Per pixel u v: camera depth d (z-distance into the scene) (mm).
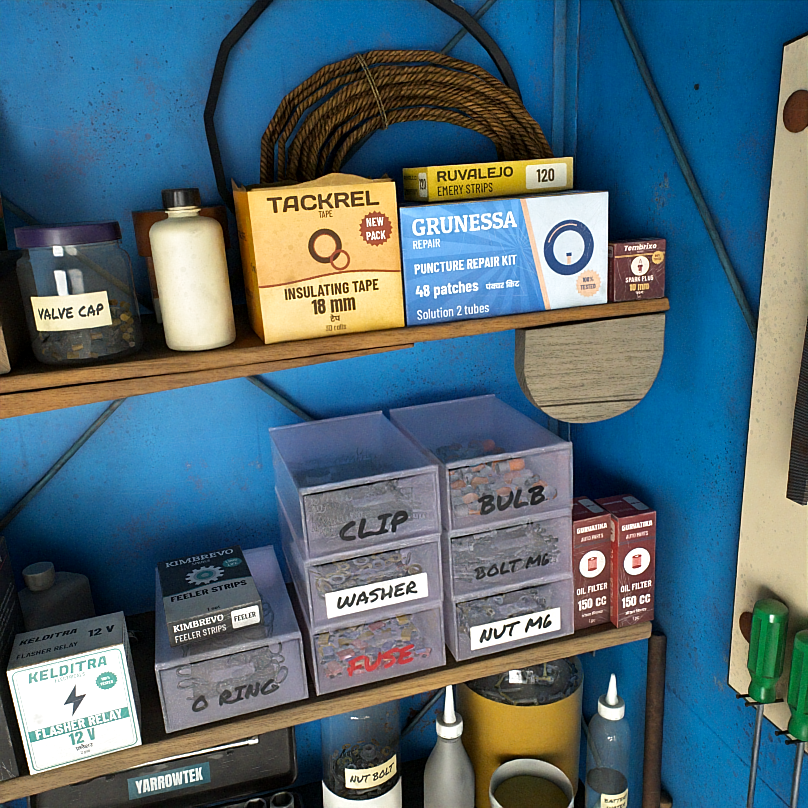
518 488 924
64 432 1010
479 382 1161
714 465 868
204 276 722
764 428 735
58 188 937
